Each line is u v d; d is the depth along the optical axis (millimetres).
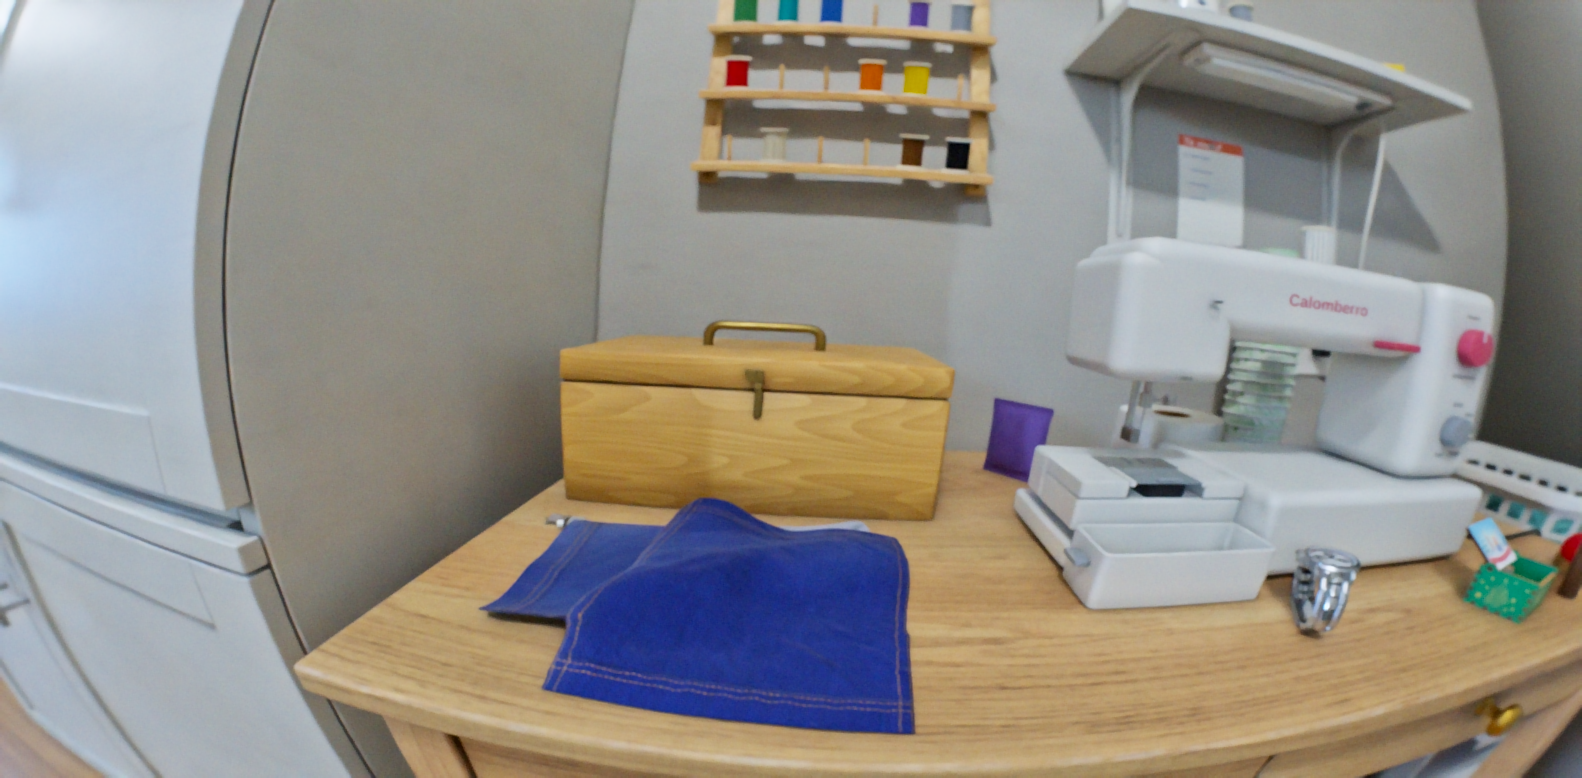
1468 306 311
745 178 673
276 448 251
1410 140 602
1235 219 648
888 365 446
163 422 206
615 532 407
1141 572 310
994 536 441
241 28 168
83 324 206
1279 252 539
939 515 486
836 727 211
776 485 465
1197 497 362
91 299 203
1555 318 534
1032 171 656
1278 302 335
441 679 214
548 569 335
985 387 713
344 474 305
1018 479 596
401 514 361
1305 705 199
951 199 668
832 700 230
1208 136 631
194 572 225
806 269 693
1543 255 546
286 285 249
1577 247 477
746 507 470
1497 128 576
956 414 721
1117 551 361
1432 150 601
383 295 332
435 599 284
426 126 335
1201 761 185
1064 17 608
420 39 297
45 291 204
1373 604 286
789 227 683
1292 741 183
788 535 414
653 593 287
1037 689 240
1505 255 624
